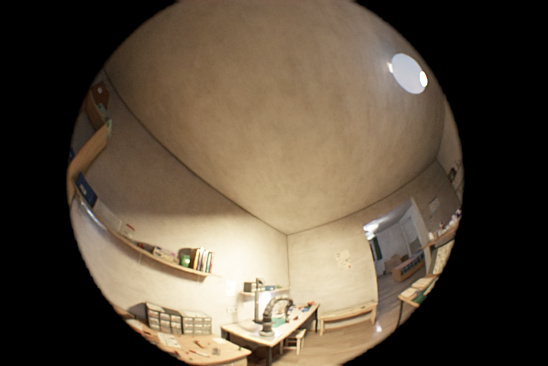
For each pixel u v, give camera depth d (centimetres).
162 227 81.0
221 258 121.1
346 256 177.1
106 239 24.3
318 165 131.1
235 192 167.0
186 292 64.3
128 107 61.1
